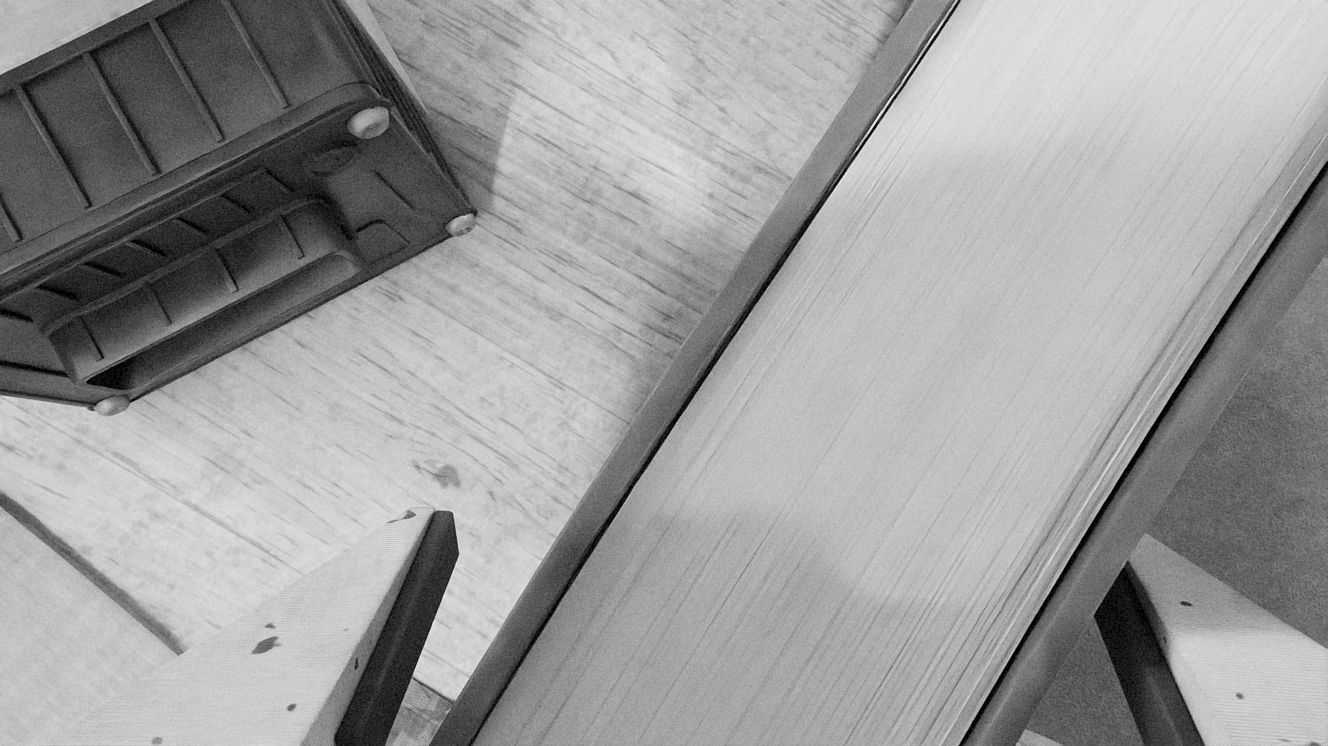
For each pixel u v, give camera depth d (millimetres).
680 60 337
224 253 258
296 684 95
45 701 327
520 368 332
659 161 335
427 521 120
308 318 336
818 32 335
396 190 281
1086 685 314
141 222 234
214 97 229
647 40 337
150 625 331
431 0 341
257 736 90
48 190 229
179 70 228
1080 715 314
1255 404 318
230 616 331
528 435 331
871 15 335
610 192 335
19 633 329
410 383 333
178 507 334
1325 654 97
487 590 328
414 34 341
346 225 267
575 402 331
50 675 328
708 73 336
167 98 229
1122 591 107
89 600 329
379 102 235
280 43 229
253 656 99
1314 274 320
